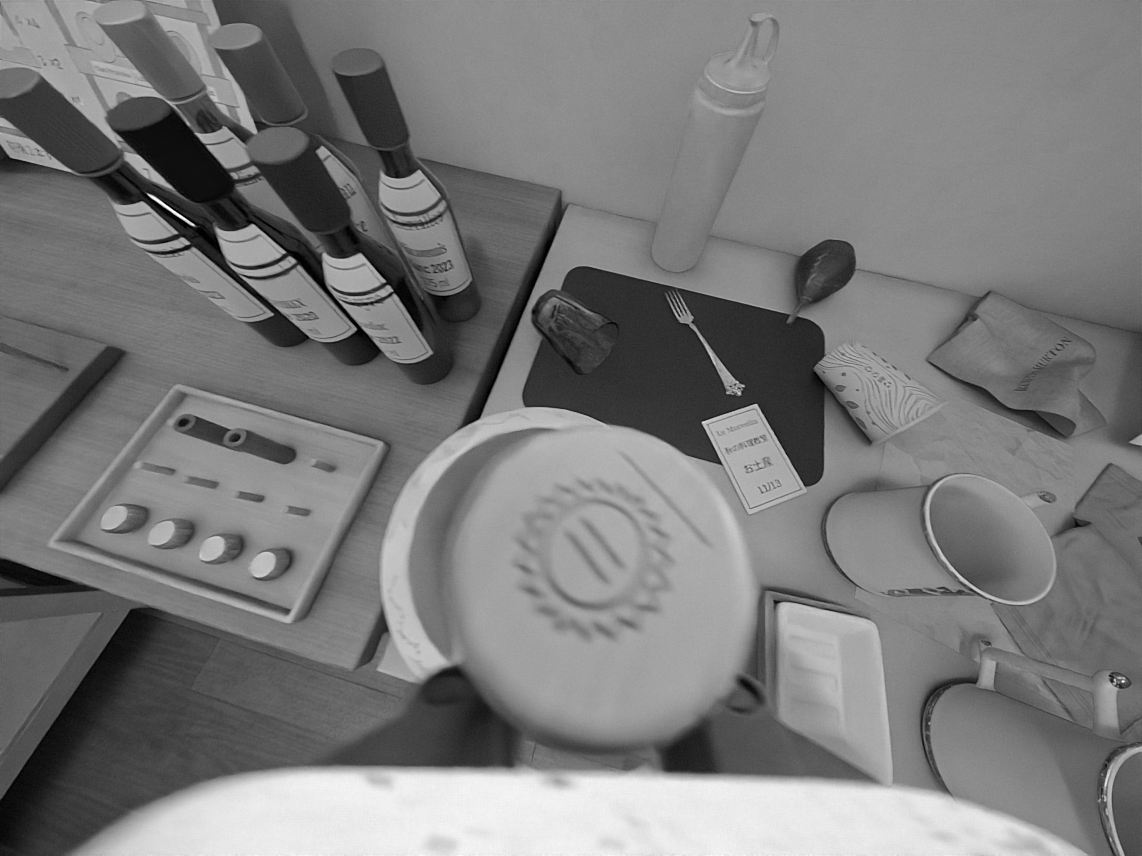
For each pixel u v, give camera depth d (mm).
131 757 878
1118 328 516
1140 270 443
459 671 72
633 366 452
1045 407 411
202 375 404
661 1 347
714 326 480
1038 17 298
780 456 413
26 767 864
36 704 727
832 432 430
